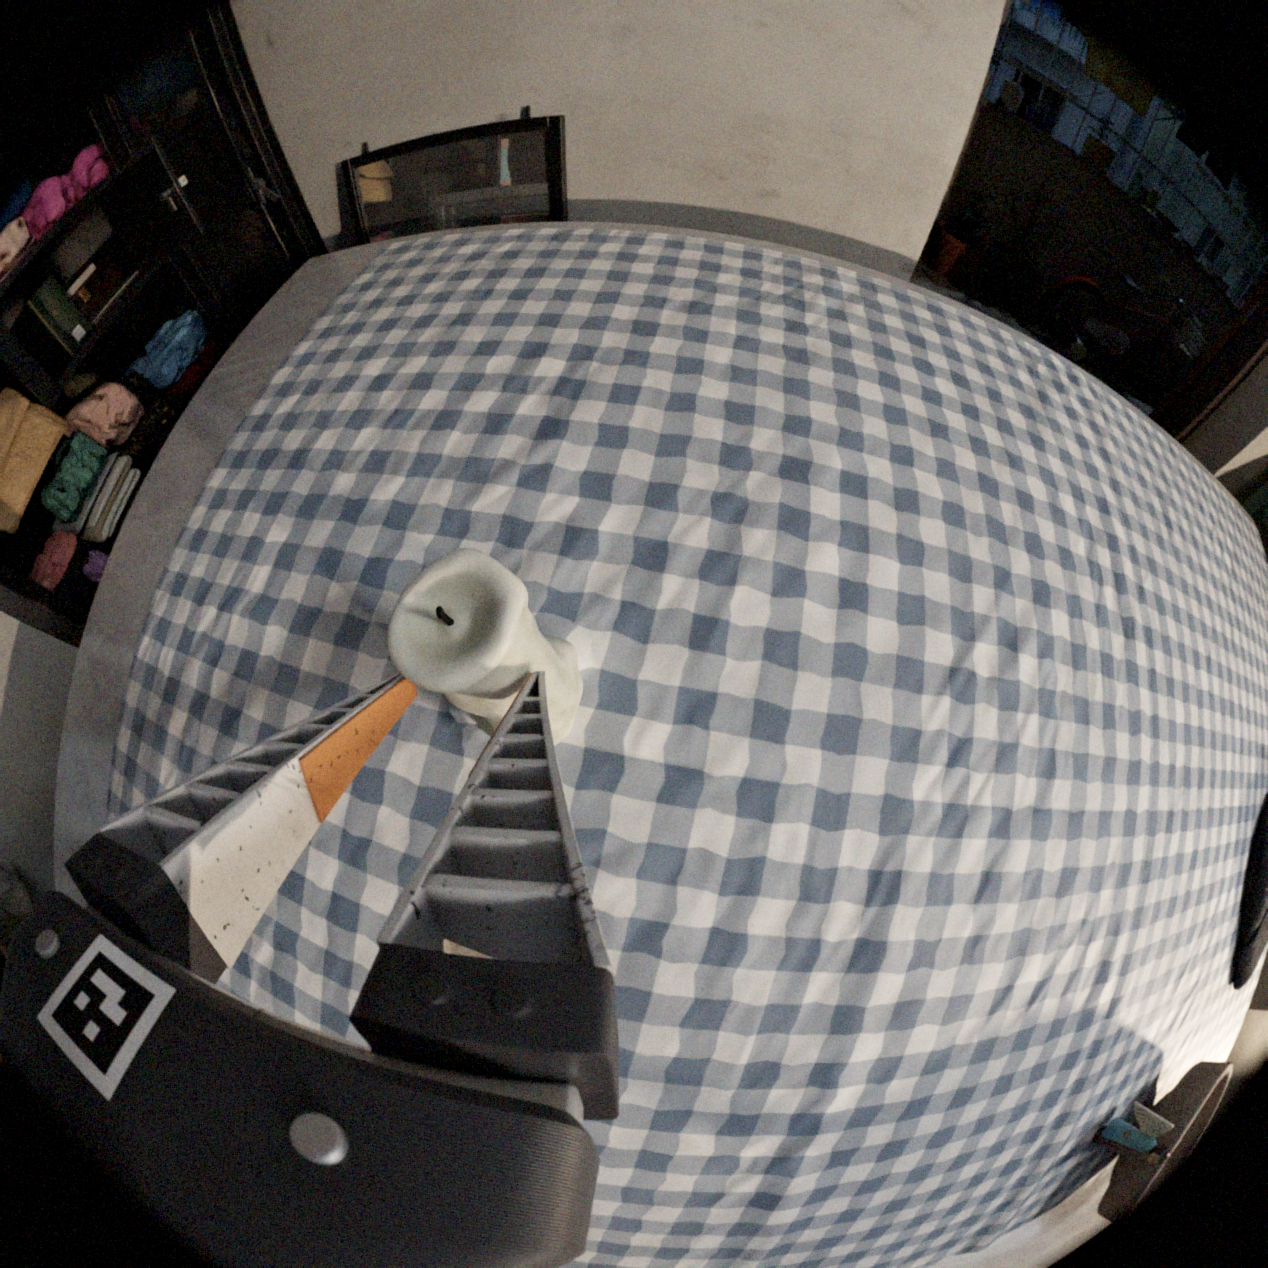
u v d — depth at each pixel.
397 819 0.226
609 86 0.333
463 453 0.293
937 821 0.220
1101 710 0.232
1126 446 0.313
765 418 0.299
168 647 0.257
